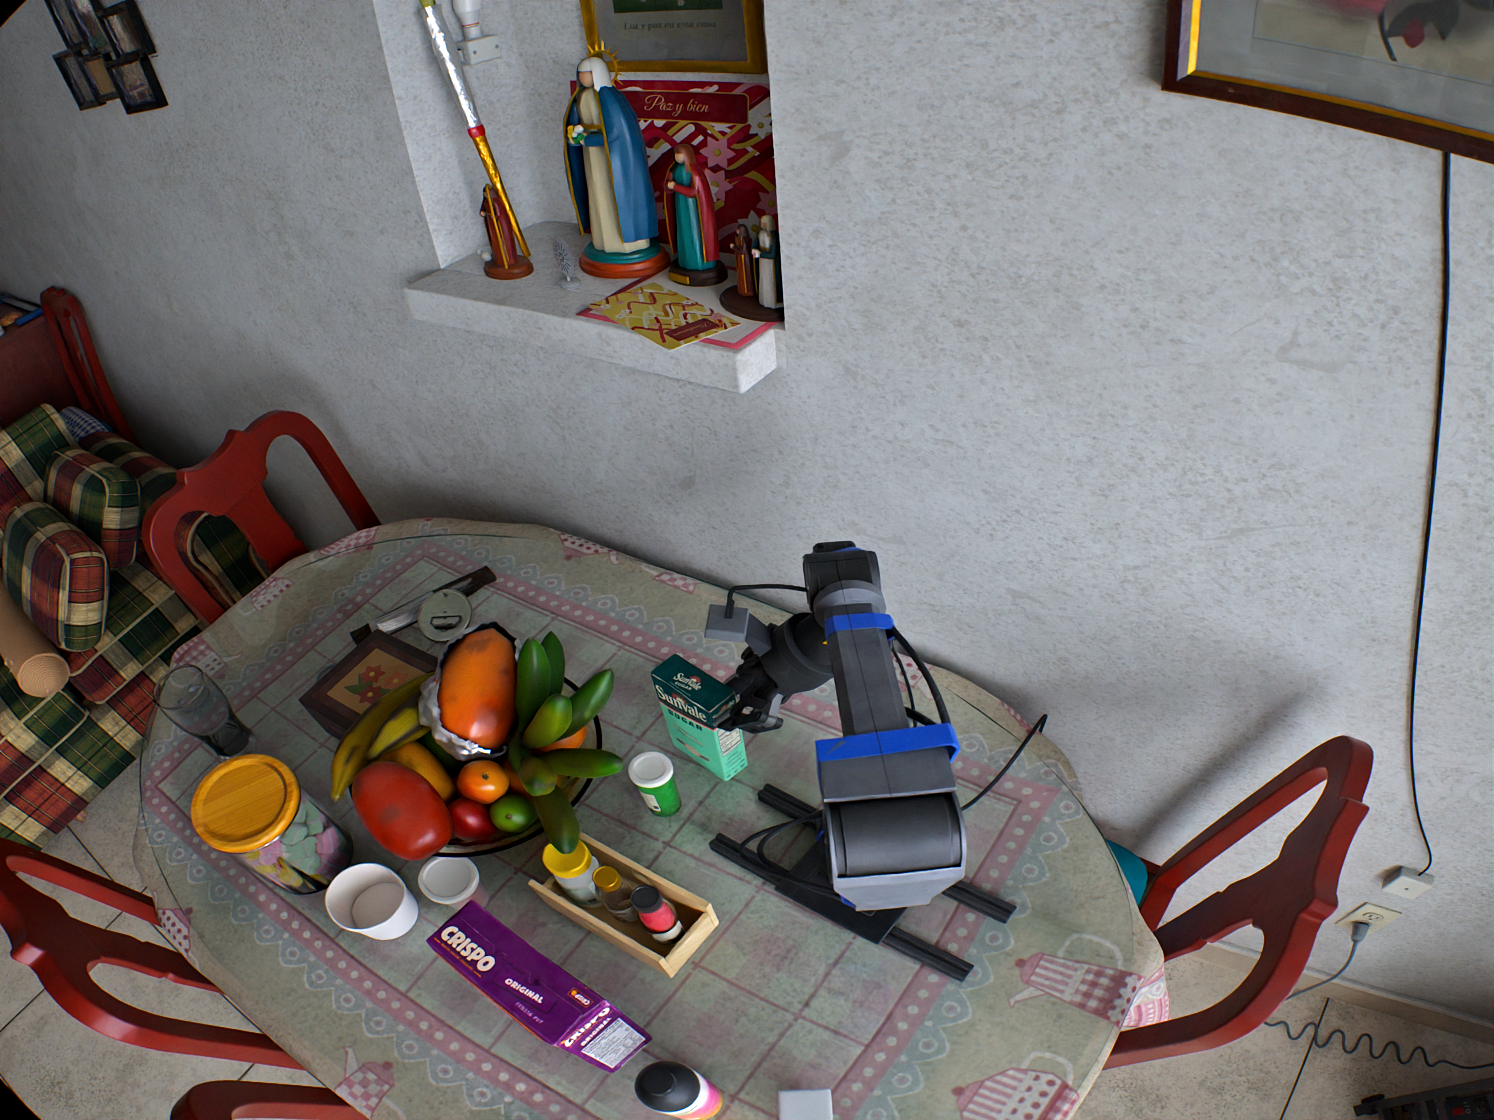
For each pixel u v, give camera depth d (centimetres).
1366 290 56.8
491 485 146.9
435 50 87.5
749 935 87.6
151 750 105.9
